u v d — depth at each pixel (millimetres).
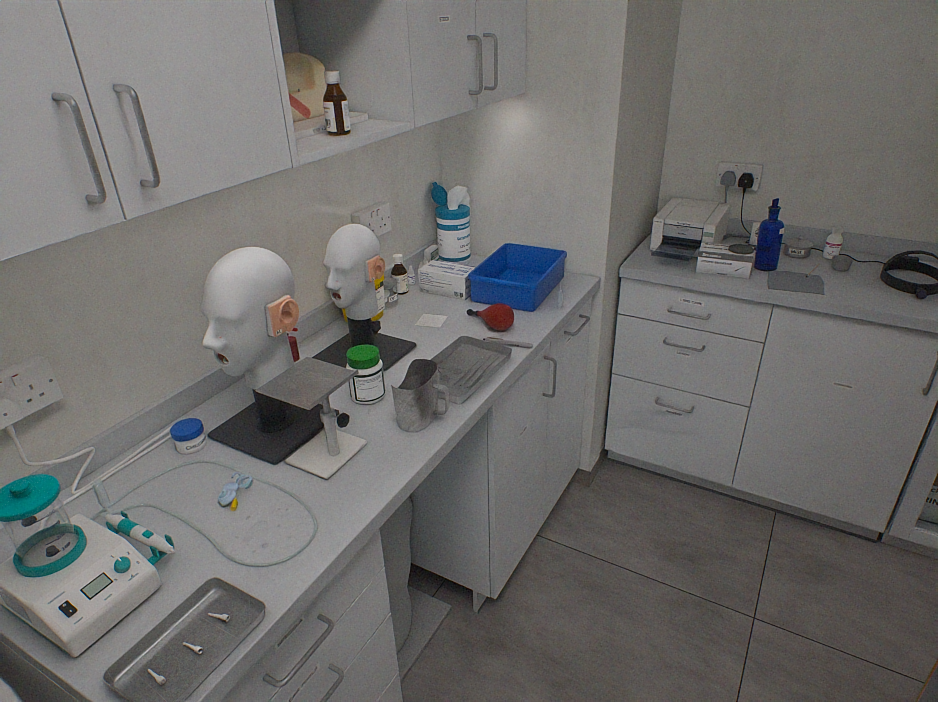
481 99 1697
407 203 2058
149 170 921
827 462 2117
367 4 1364
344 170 1759
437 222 2129
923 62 1909
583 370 2221
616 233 2074
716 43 2151
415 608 2018
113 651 925
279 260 1239
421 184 2104
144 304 1315
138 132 894
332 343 1723
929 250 2097
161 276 1335
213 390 1503
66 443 1235
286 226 1615
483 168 2111
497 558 1869
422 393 1324
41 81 773
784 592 2057
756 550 2212
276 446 1310
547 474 2122
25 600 909
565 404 2123
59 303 1164
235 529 1131
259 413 1350
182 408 1436
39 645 937
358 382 1430
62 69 791
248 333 1197
